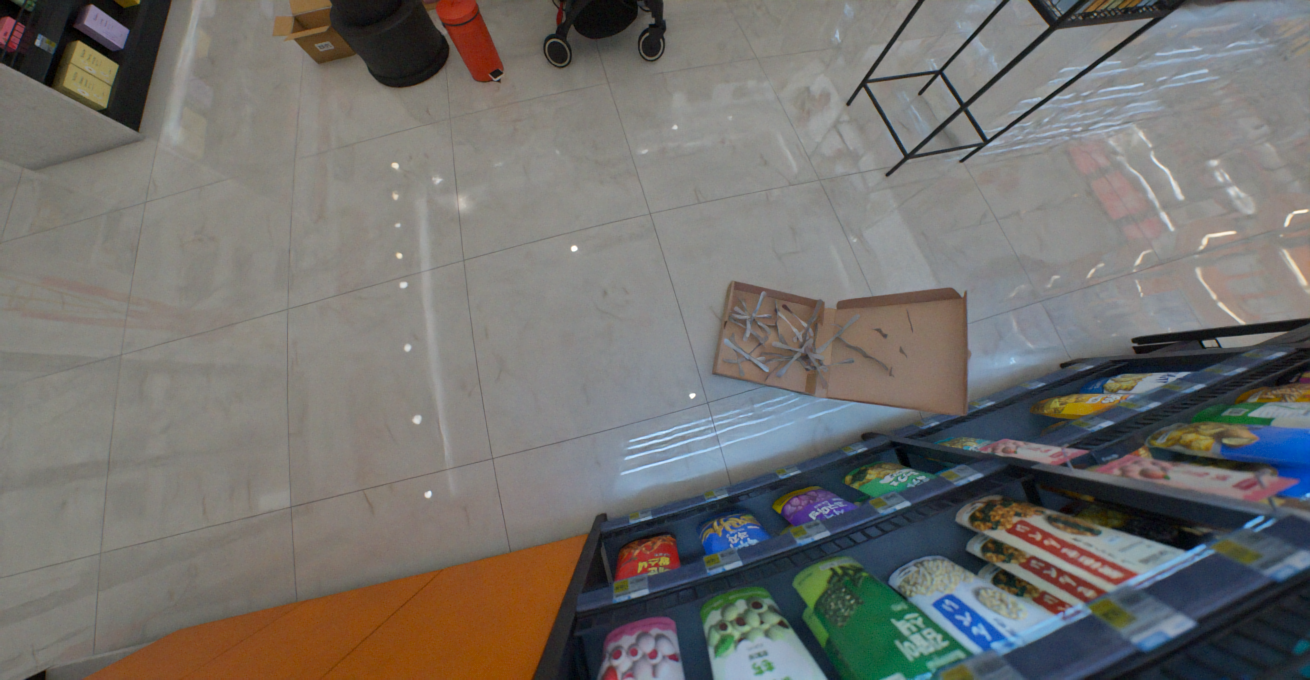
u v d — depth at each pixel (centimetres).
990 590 39.4
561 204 112.1
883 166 117.9
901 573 47.0
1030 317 104.3
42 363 97.3
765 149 118.6
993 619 35.8
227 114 122.8
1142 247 111.7
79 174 115.9
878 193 114.9
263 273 105.7
